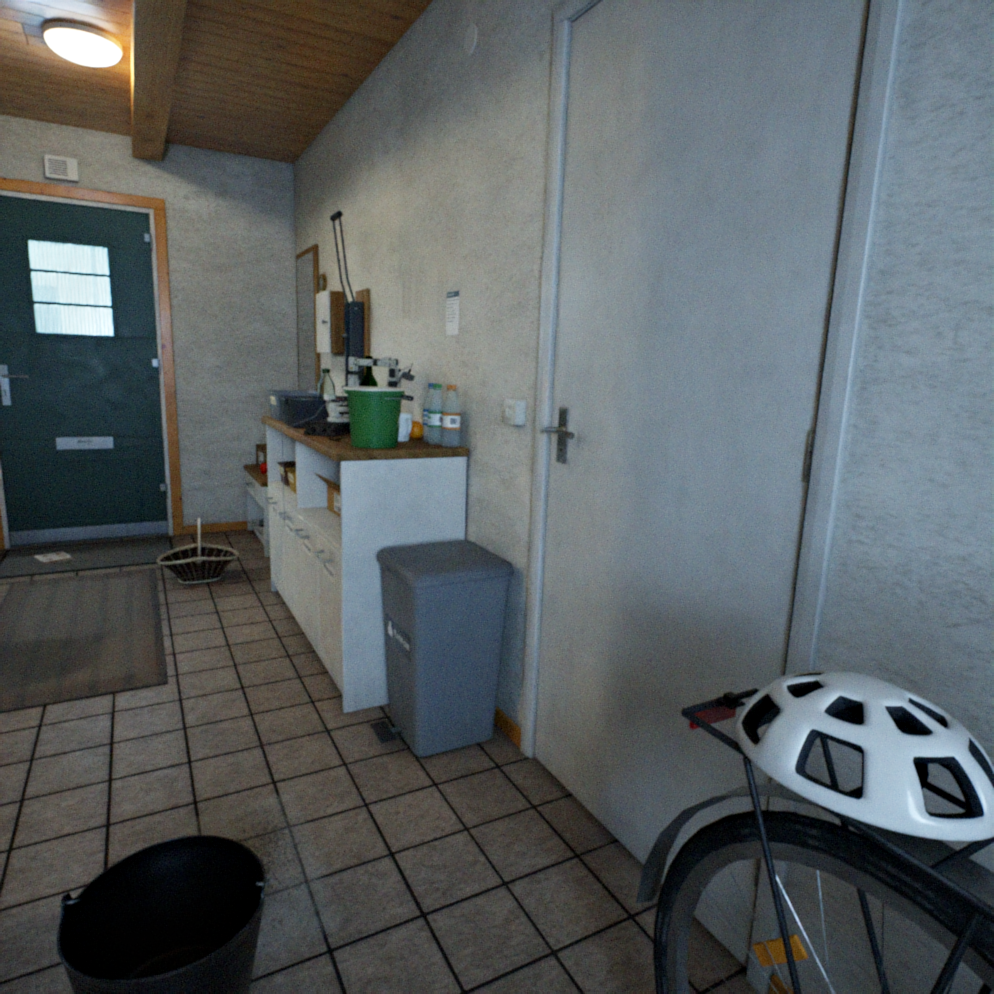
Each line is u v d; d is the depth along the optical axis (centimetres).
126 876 128.1
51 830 166.6
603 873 158.6
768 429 121.0
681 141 135.3
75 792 181.2
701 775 141.4
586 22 159.9
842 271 105.1
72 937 115.6
